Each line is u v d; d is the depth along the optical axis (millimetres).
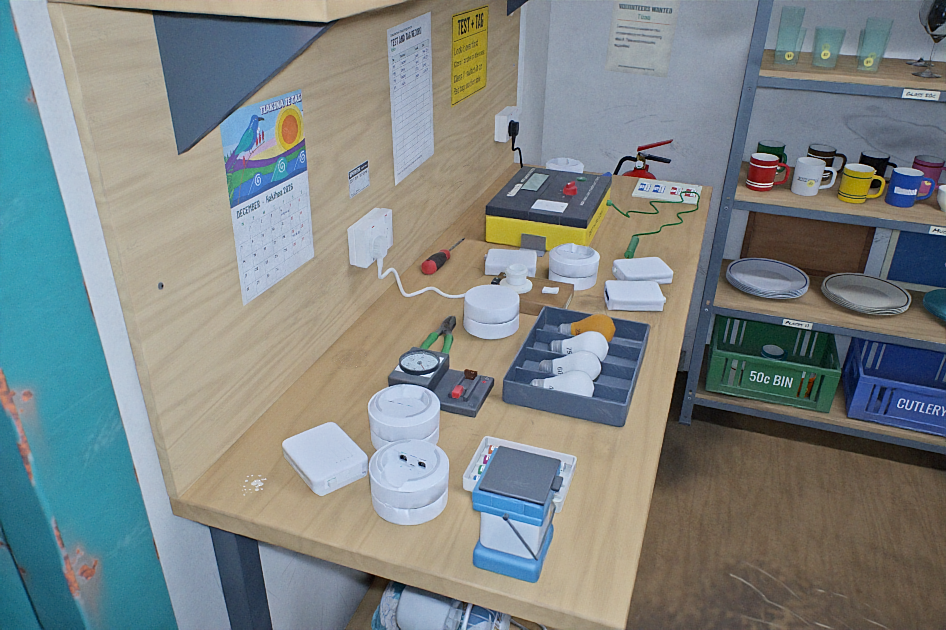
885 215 2111
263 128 1038
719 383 2545
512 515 846
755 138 2466
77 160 772
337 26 1180
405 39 1422
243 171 1012
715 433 2606
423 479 949
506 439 1130
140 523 554
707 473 2423
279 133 1078
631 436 1141
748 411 2539
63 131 749
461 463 1080
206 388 1021
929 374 2587
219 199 975
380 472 959
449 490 1030
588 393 1170
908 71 2050
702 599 1984
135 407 920
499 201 1753
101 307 838
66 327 456
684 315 1479
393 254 1552
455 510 997
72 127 759
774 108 2405
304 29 759
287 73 1072
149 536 566
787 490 2359
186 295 946
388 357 1325
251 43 786
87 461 492
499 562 889
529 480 856
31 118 408
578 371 1183
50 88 726
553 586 889
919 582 2047
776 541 2169
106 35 756
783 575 2060
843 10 2220
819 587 2025
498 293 1400
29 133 408
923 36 2185
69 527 487
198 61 817
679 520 2236
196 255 951
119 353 877
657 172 2625
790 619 1933
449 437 1131
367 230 1331
